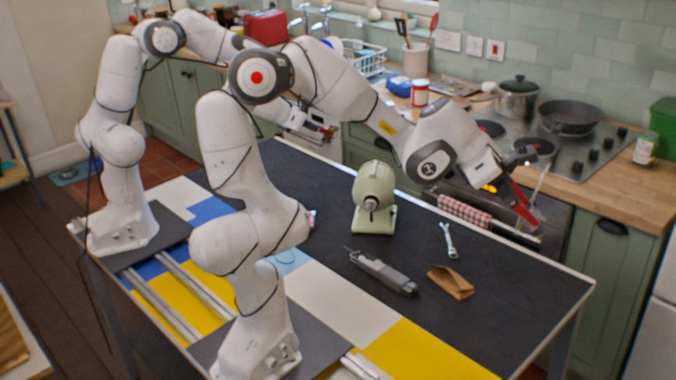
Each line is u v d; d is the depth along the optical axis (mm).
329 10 2894
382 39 2857
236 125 1026
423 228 1747
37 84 3688
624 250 1688
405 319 1406
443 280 1508
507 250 1629
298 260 1638
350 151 2507
